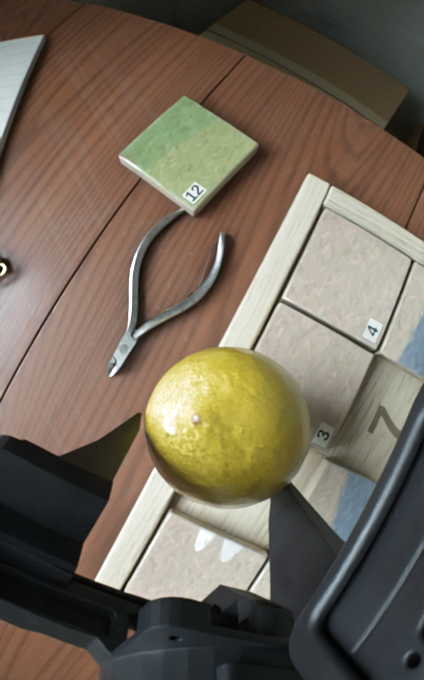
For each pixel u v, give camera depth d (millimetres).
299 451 143
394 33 527
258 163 249
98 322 236
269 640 64
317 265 228
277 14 574
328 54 567
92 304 237
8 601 67
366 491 216
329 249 229
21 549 76
